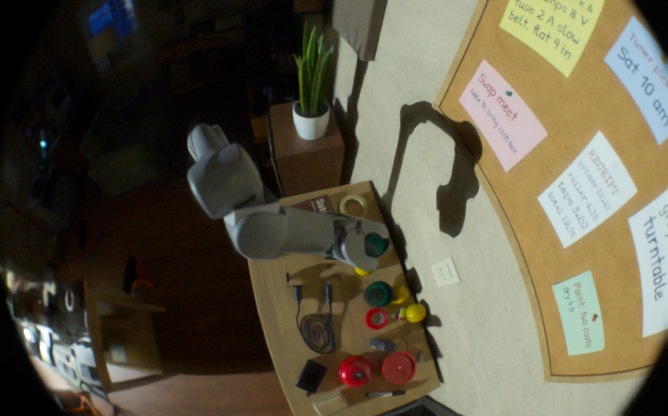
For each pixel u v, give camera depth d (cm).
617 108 8.5
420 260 66.5
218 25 171.8
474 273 42.5
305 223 29.7
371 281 73.6
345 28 66.5
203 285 135.4
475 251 41.6
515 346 29.0
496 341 34.8
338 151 96.8
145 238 142.1
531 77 19.5
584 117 13.8
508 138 27.0
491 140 30.4
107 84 165.0
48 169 83.5
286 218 27.8
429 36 37.1
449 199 47.8
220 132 37.4
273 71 144.9
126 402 60.5
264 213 24.5
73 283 43.9
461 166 41.6
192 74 218.8
